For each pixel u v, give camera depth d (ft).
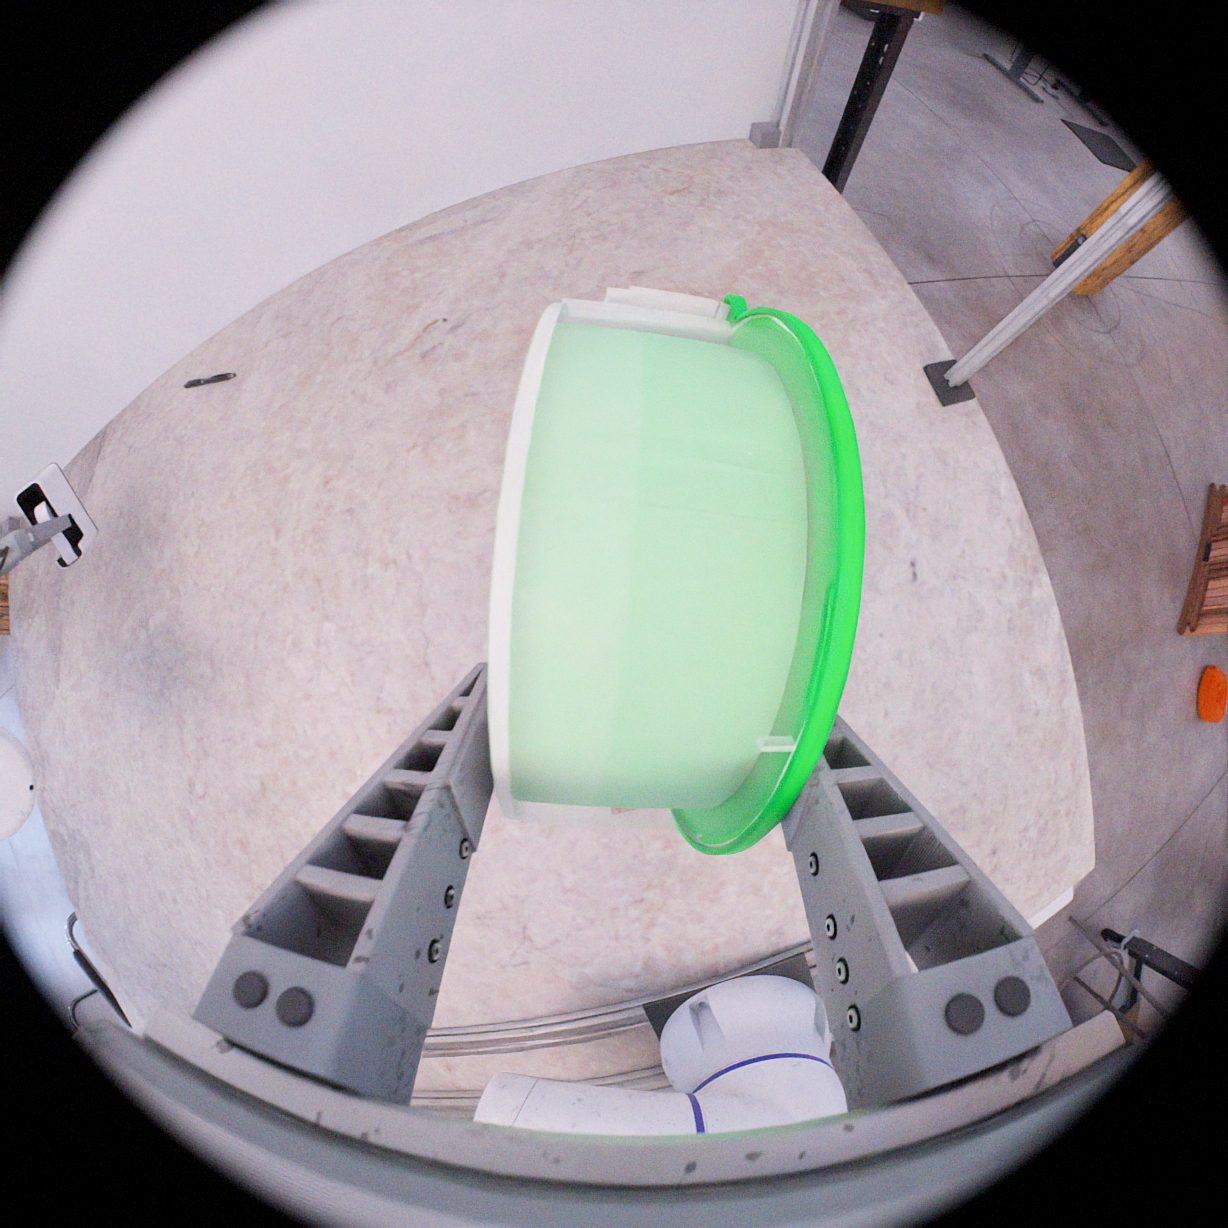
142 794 1.649
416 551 1.682
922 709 1.555
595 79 1.346
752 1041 1.096
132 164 0.775
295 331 1.816
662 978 1.503
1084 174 4.398
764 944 1.500
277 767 1.633
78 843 1.640
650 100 1.515
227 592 1.709
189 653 1.696
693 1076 1.075
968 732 1.537
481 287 1.780
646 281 1.749
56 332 1.139
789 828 0.228
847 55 4.752
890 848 0.175
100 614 1.748
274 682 1.664
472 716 0.256
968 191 4.338
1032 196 4.327
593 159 1.820
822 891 0.181
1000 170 4.388
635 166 1.826
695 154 1.825
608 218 1.793
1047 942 3.442
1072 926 3.431
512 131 1.526
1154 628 3.707
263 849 1.604
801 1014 1.194
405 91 1.141
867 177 4.378
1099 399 3.989
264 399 1.788
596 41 1.147
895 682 1.570
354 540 1.698
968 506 1.613
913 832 0.170
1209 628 3.173
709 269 1.745
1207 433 3.860
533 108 1.430
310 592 1.689
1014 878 1.459
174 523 1.759
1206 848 3.294
